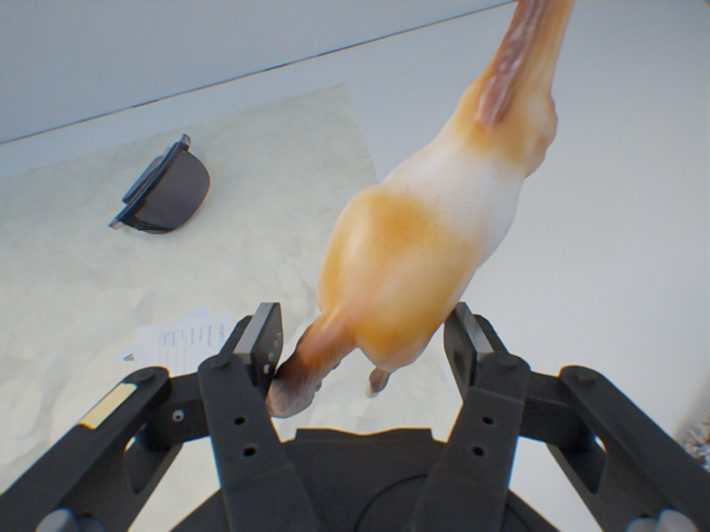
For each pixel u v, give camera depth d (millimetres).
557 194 393
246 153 455
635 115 420
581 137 416
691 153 395
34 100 463
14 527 64
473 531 56
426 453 79
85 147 485
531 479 300
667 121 413
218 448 73
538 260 368
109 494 81
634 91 433
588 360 329
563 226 379
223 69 490
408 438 84
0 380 376
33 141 499
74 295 404
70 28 404
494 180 130
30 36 401
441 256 114
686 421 305
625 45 460
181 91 502
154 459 100
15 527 64
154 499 322
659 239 364
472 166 129
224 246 409
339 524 65
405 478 73
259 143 459
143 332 379
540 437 104
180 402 100
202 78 493
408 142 437
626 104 427
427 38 498
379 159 432
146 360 367
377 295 116
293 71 500
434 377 336
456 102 453
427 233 115
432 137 437
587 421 90
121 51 438
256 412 82
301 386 127
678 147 400
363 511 67
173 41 443
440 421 322
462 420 79
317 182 428
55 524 65
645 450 78
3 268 427
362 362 348
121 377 364
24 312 403
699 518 65
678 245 360
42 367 377
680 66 440
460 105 141
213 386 98
